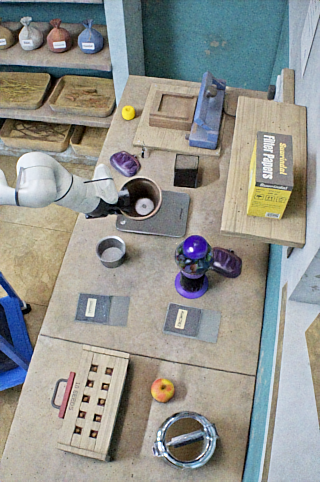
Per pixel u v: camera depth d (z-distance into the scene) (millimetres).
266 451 816
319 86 900
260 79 2177
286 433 797
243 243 1349
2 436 1871
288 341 888
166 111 1553
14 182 2577
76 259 1340
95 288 1290
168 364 1174
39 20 2106
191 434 970
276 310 1047
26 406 1125
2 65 2424
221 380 1147
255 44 1999
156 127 1574
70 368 1175
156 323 1232
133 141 1544
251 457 979
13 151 2634
